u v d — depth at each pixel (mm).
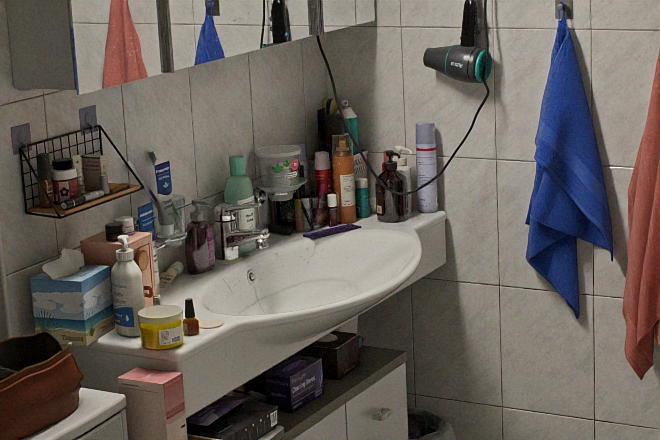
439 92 3819
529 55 3676
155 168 3225
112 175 3202
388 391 3622
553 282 3734
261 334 3077
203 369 2941
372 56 3889
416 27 3810
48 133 3010
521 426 3923
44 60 2855
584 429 3835
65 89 2846
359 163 3900
